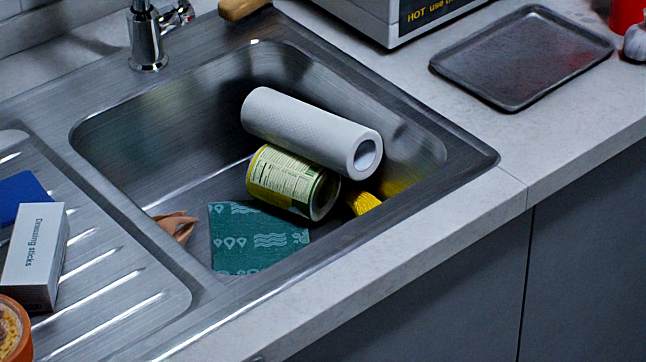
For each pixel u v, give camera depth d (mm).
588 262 1735
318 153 1643
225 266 1626
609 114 1598
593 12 1780
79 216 1470
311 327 1342
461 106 1616
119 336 1323
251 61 1748
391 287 1406
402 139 1615
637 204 1747
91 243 1434
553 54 1697
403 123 1602
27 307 1344
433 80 1660
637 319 1934
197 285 1372
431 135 1569
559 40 1722
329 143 1626
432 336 1557
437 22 1730
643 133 1615
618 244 1768
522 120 1591
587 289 1773
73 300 1365
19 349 1248
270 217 1709
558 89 1640
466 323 1596
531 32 1738
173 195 1755
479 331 1628
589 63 1658
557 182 1533
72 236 1444
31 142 1577
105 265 1406
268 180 1682
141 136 1679
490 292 1598
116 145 1658
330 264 1396
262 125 1705
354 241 1418
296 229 1689
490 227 1482
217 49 1719
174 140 1720
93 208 1481
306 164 1676
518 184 1496
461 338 1606
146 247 1426
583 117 1594
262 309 1345
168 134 1708
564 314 1764
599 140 1558
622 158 1654
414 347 1541
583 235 1687
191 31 1754
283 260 1399
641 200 1749
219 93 1736
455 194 1484
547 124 1584
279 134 1686
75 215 1472
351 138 1610
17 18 1698
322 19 1777
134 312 1350
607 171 1645
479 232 1471
